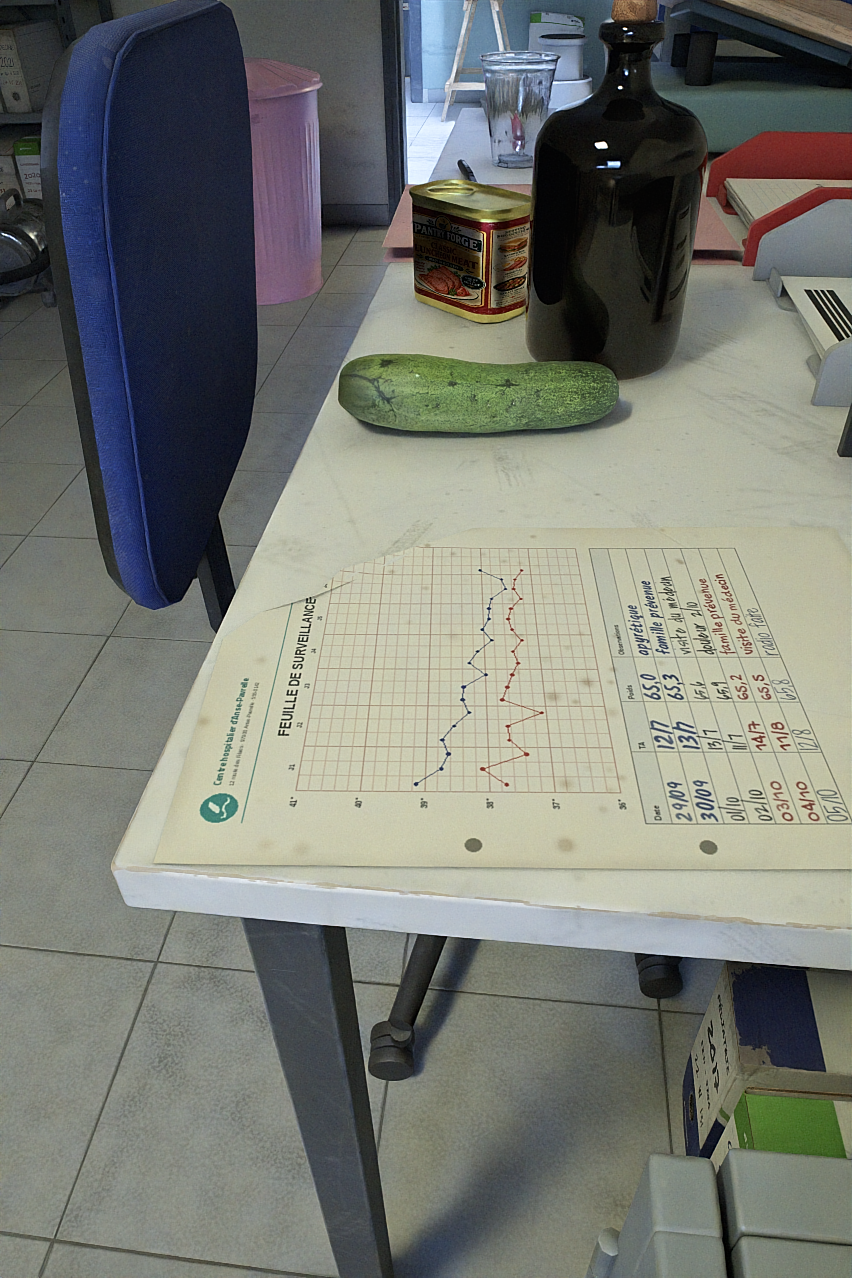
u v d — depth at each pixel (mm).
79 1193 885
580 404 522
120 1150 917
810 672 369
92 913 1138
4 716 1423
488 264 654
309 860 300
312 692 365
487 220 635
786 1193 238
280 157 2619
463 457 519
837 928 278
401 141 3419
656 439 532
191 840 307
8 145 3291
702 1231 234
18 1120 941
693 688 363
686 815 312
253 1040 1006
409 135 5043
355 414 528
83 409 558
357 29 3170
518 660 378
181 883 302
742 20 1017
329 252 3319
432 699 361
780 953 289
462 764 333
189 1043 1004
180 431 622
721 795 319
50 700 1450
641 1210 254
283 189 2681
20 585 1702
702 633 390
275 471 2027
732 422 548
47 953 1095
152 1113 945
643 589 415
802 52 1046
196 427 656
